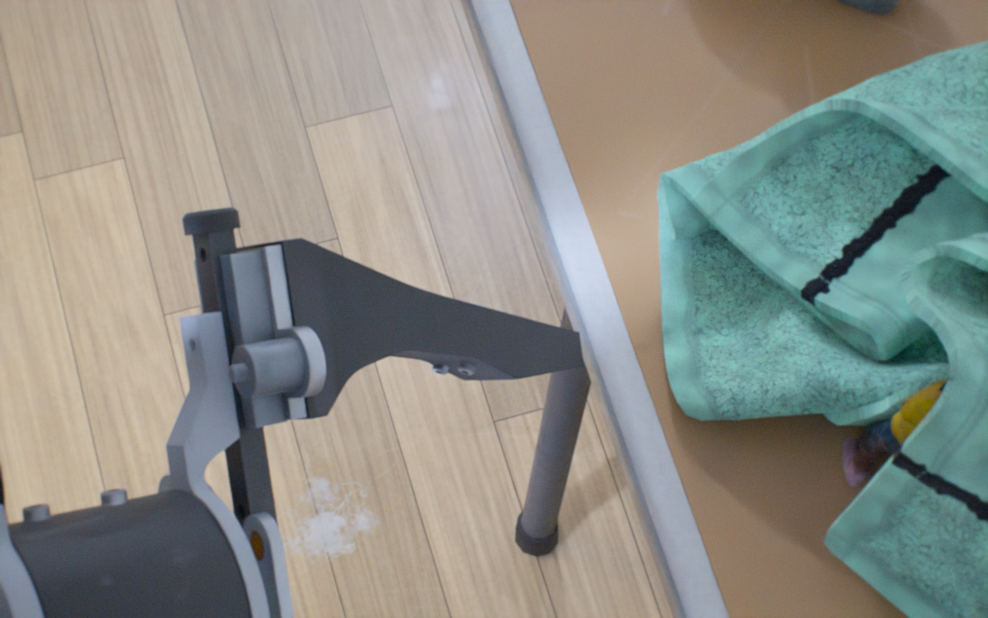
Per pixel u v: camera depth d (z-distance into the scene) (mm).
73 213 1552
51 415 1480
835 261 645
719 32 715
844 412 625
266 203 1557
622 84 705
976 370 552
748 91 705
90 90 1599
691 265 671
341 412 1483
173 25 1625
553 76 707
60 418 1480
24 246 1539
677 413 653
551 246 686
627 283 672
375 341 478
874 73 708
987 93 670
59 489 1456
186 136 1582
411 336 483
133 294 1523
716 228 672
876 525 596
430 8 1634
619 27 715
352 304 475
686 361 652
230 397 466
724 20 717
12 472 1461
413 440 1475
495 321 496
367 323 477
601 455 1471
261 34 1622
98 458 1466
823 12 719
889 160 657
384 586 1427
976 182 628
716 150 694
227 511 452
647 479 645
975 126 645
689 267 671
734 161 656
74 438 1473
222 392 465
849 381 618
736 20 717
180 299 1521
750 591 628
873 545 601
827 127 651
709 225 666
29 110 1590
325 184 1564
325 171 1569
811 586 628
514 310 1520
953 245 600
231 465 473
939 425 557
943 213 647
